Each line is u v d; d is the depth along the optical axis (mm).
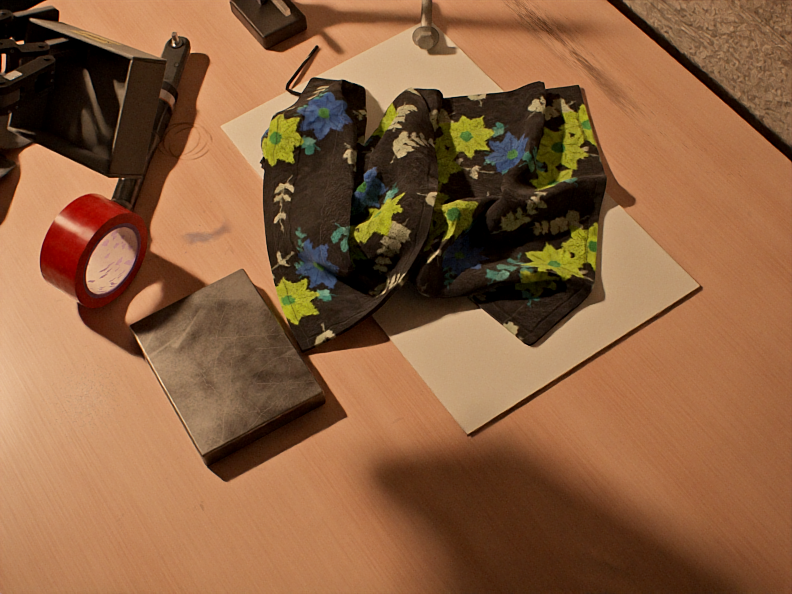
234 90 1321
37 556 1032
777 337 1108
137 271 1186
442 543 1018
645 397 1082
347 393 1103
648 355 1106
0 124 1295
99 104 933
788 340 1105
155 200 1242
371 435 1078
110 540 1036
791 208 1188
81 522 1047
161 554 1027
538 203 1166
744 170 1218
